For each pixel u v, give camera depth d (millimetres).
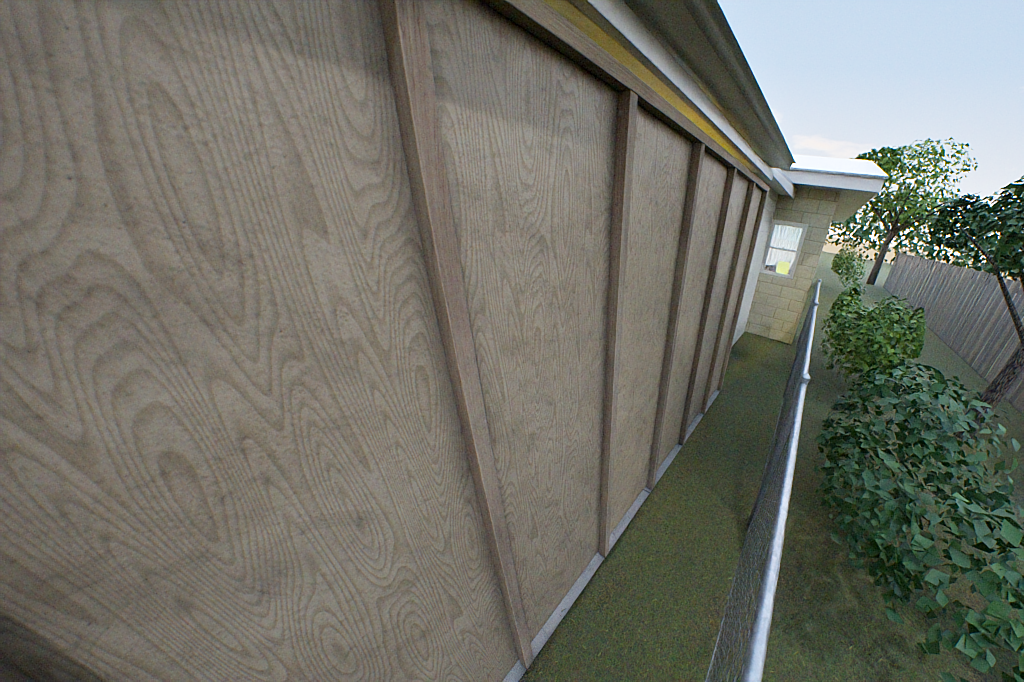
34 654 277
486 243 639
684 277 1576
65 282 255
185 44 274
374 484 576
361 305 480
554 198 760
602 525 1652
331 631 572
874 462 2863
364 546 589
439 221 508
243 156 333
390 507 616
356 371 500
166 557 359
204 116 300
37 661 280
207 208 321
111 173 261
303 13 336
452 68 489
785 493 882
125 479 317
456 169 544
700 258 1832
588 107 764
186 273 321
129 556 330
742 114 1406
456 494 758
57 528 280
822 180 4104
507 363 784
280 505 455
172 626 376
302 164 377
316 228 408
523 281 753
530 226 723
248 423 401
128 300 291
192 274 325
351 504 548
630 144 887
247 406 396
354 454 531
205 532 387
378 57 407
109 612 323
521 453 932
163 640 370
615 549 1821
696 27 775
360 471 547
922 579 1344
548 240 783
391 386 555
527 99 619
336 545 543
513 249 701
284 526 466
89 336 275
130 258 285
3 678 250
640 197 1090
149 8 249
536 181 699
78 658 306
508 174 635
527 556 1123
